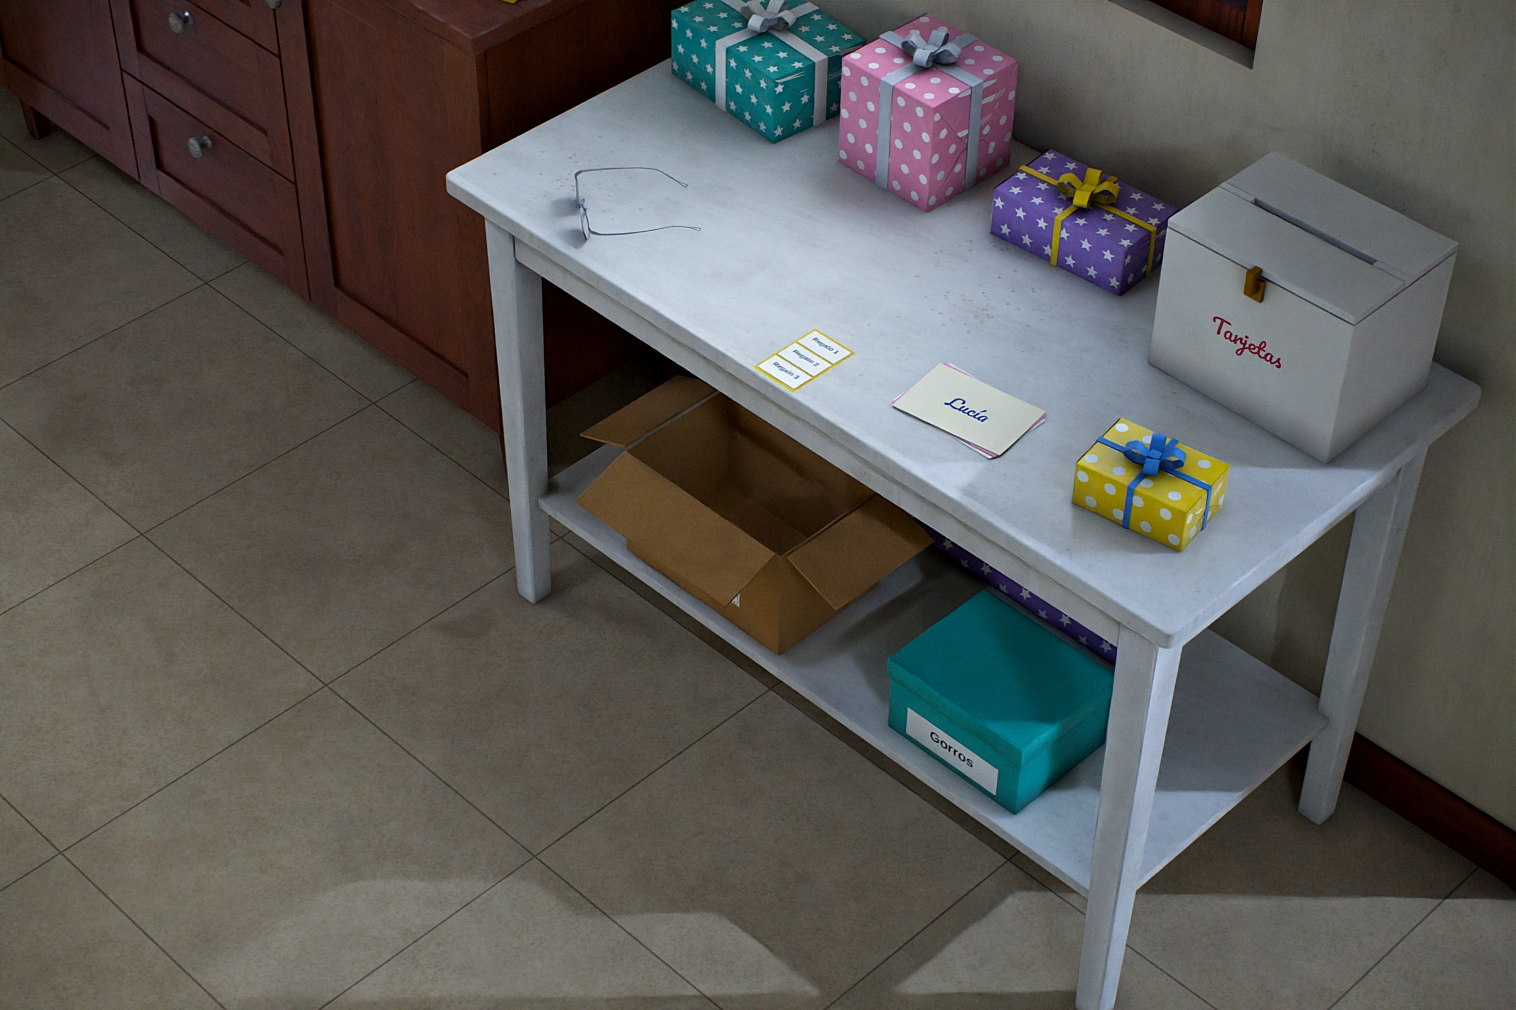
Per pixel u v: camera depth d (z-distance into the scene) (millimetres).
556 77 3725
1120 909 3239
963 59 3392
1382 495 3237
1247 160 3287
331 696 3802
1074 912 3515
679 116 3578
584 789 3672
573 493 3832
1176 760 3449
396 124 3837
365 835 3607
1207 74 3268
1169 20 3296
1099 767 3439
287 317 4464
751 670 3847
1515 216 3030
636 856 3582
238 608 3936
